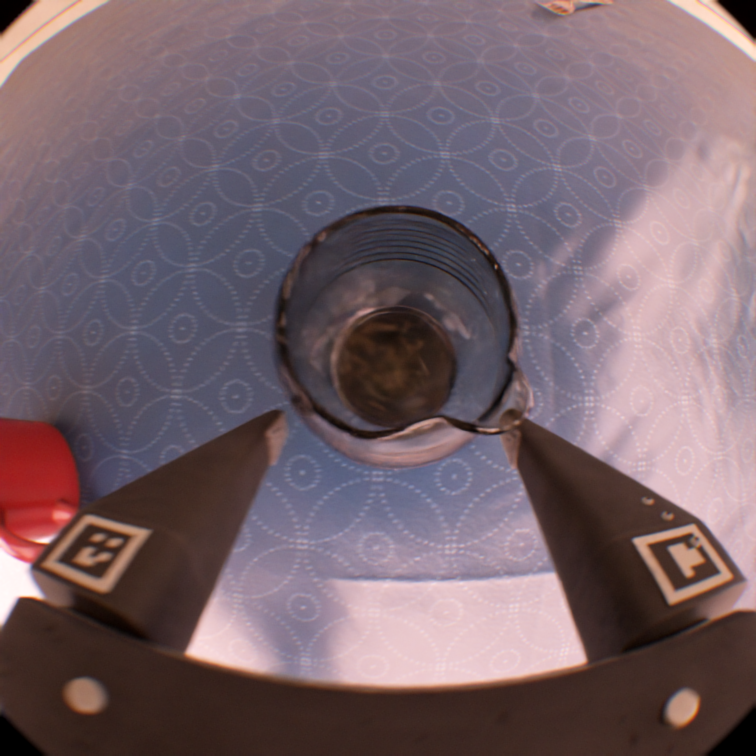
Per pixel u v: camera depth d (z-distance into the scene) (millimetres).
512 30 237
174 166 225
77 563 50
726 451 179
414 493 188
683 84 228
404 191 212
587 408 190
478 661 172
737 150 214
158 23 273
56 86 274
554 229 205
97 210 225
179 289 210
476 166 213
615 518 66
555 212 207
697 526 57
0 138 273
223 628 180
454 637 175
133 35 274
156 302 210
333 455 193
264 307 205
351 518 188
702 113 221
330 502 189
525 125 217
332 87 229
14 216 236
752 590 158
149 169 227
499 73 227
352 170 216
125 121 240
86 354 208
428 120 220
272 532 188
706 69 237
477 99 222
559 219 206
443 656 173
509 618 175
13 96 298
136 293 212
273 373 200
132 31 277
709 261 198
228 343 203
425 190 212
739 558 165
